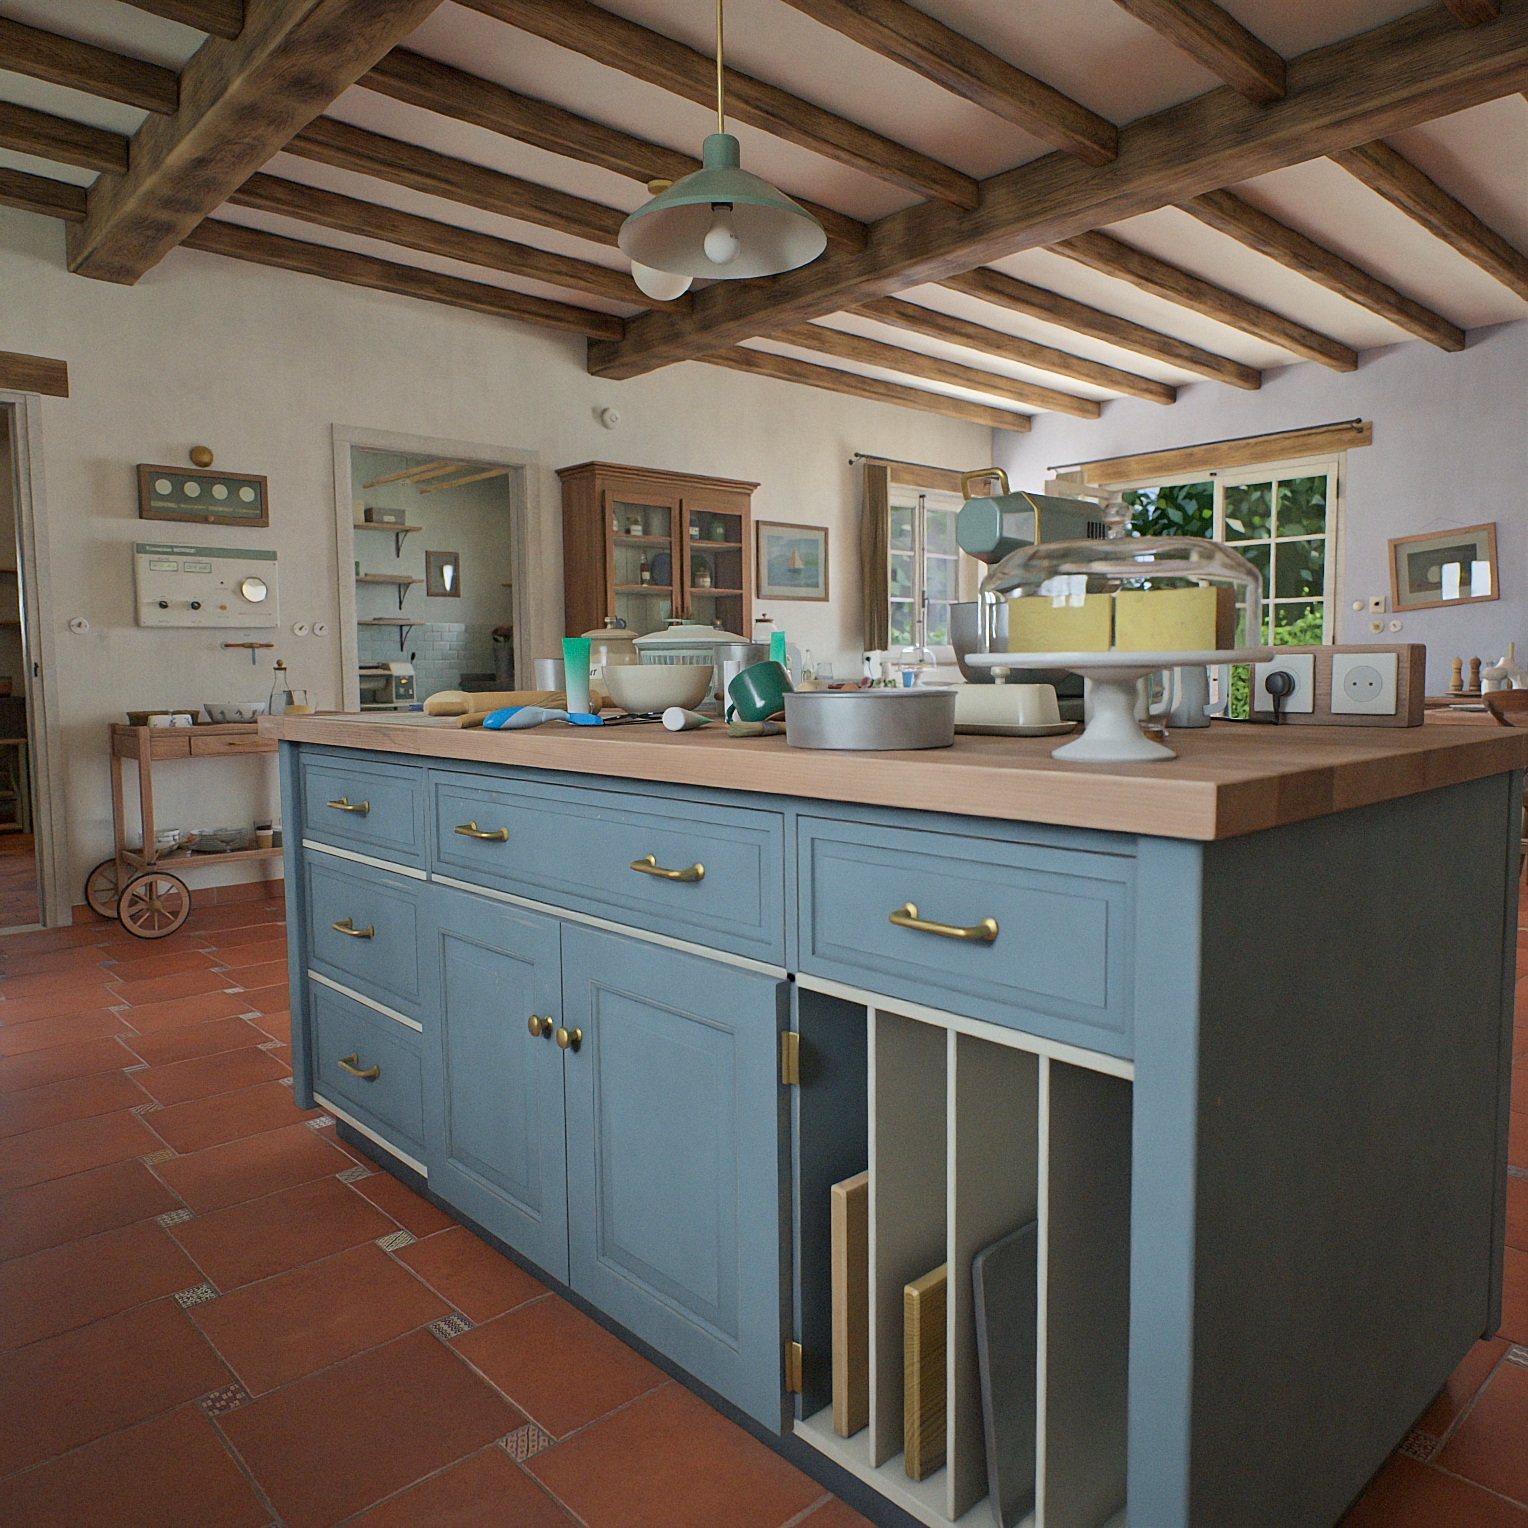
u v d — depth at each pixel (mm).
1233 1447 1041
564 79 3494
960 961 1146
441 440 5577
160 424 4748
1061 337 6329
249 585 4967
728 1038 1394
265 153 3474
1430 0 3124
